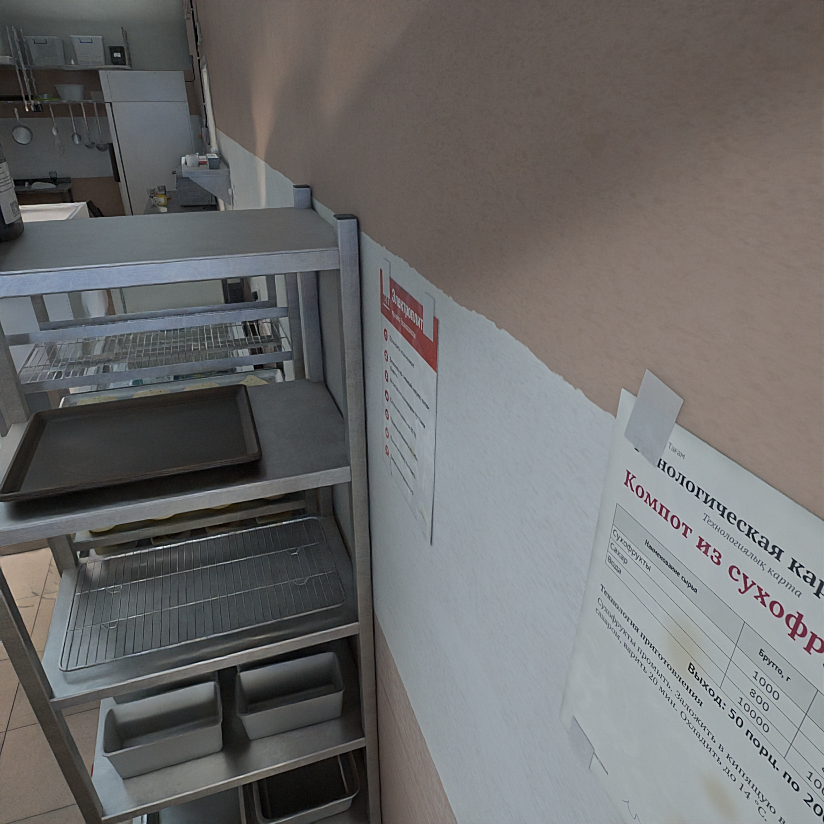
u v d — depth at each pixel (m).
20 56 6.859
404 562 0.904
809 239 0.226
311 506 1.561
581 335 0.378
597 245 0.349
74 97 7.270
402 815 1.254
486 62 0.439
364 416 0.990
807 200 0.224
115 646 1.110
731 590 0.288
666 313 0.304
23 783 1.800
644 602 0.355
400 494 0.865
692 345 0.291
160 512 0.944
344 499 1.339
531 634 0.515
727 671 0.299
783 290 0.240
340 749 1.357
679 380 0.303
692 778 0.336
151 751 1.253
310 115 1.065
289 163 1.366
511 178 0.431
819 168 0.218
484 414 0.540
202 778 1.280
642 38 0.290
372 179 0.761
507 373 0.485
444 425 0.645
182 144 6.787
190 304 3.090
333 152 0.941
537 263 0.415
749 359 0.260
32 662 0.987
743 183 0.249
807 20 0.213
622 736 0.399
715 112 0.257
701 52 0.259
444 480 0.672
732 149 0.252
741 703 0.293
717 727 0.311
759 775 0.288
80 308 2.977
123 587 1.276
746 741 0.293
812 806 0.260
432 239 0.596
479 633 0.639
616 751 0.408
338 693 1.350
